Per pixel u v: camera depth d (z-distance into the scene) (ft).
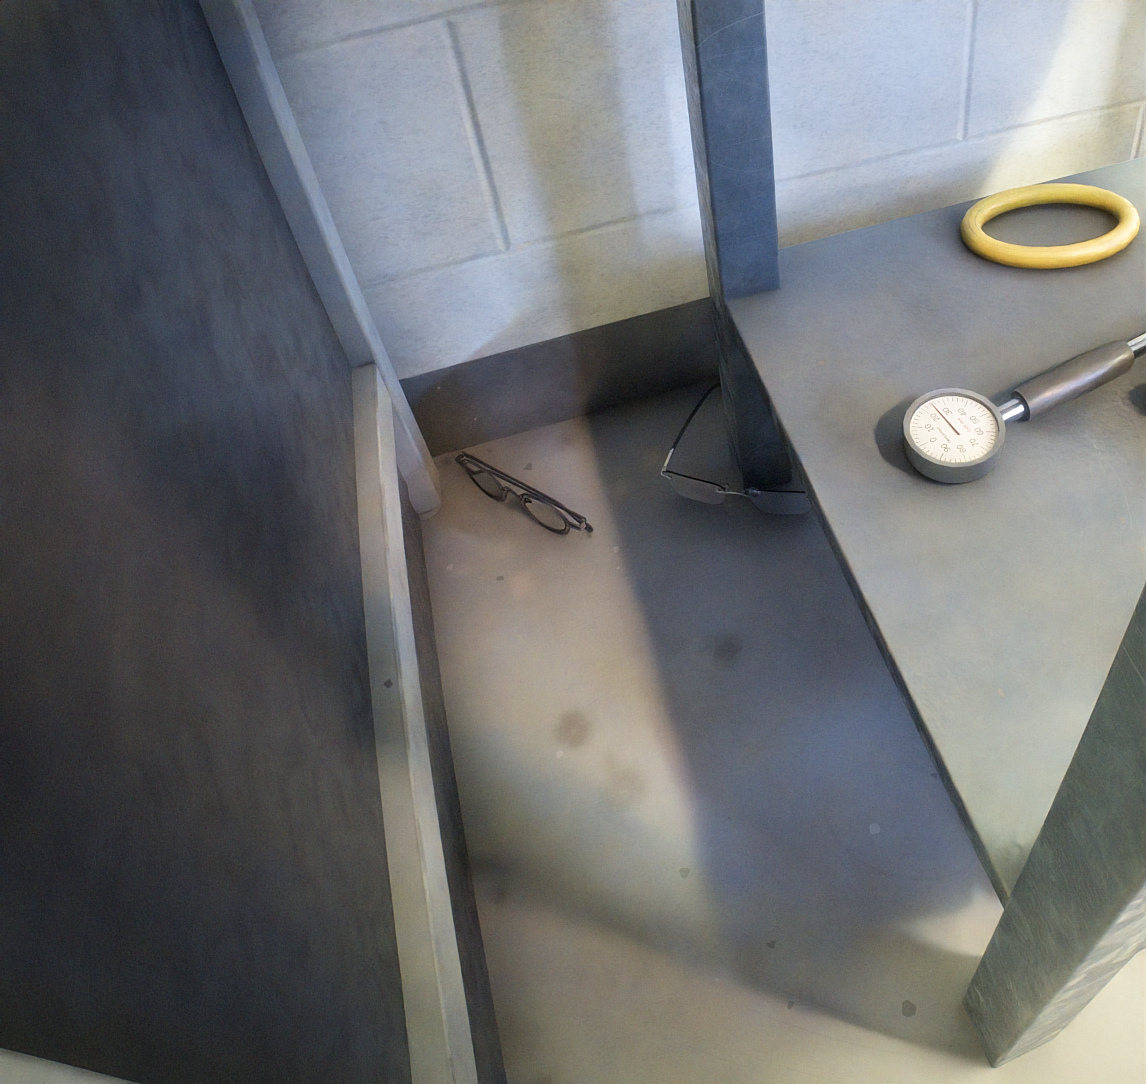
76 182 1.014
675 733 2.229
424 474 2.560
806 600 2.500
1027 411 1.958
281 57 1.987
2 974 0.582
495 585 2.525
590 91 2.333
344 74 2.068
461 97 2.213
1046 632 1.639
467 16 2.102
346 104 2.111
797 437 1.971
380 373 2.308
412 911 1.377
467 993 1.589
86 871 0.698
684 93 2.435
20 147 0.900
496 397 2.800
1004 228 2.462
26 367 0.823
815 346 2.161
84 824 0.714
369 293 2.431
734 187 2.079
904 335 2.183
